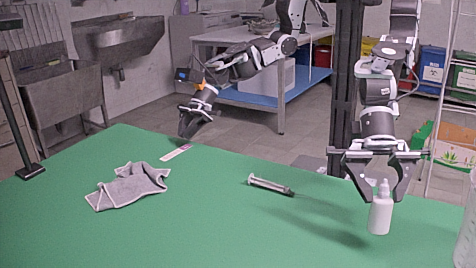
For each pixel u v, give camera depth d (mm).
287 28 935
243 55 879
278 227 594
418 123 2928
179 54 3304
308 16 4064
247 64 903
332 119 986
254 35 2625
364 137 536
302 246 552
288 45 934
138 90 3128
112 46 2281
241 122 2849
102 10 2515
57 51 2232
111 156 804
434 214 630
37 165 723
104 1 2505
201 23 3026
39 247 496
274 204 655
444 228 592
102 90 2198
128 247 523
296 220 613
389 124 530
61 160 774
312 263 517
